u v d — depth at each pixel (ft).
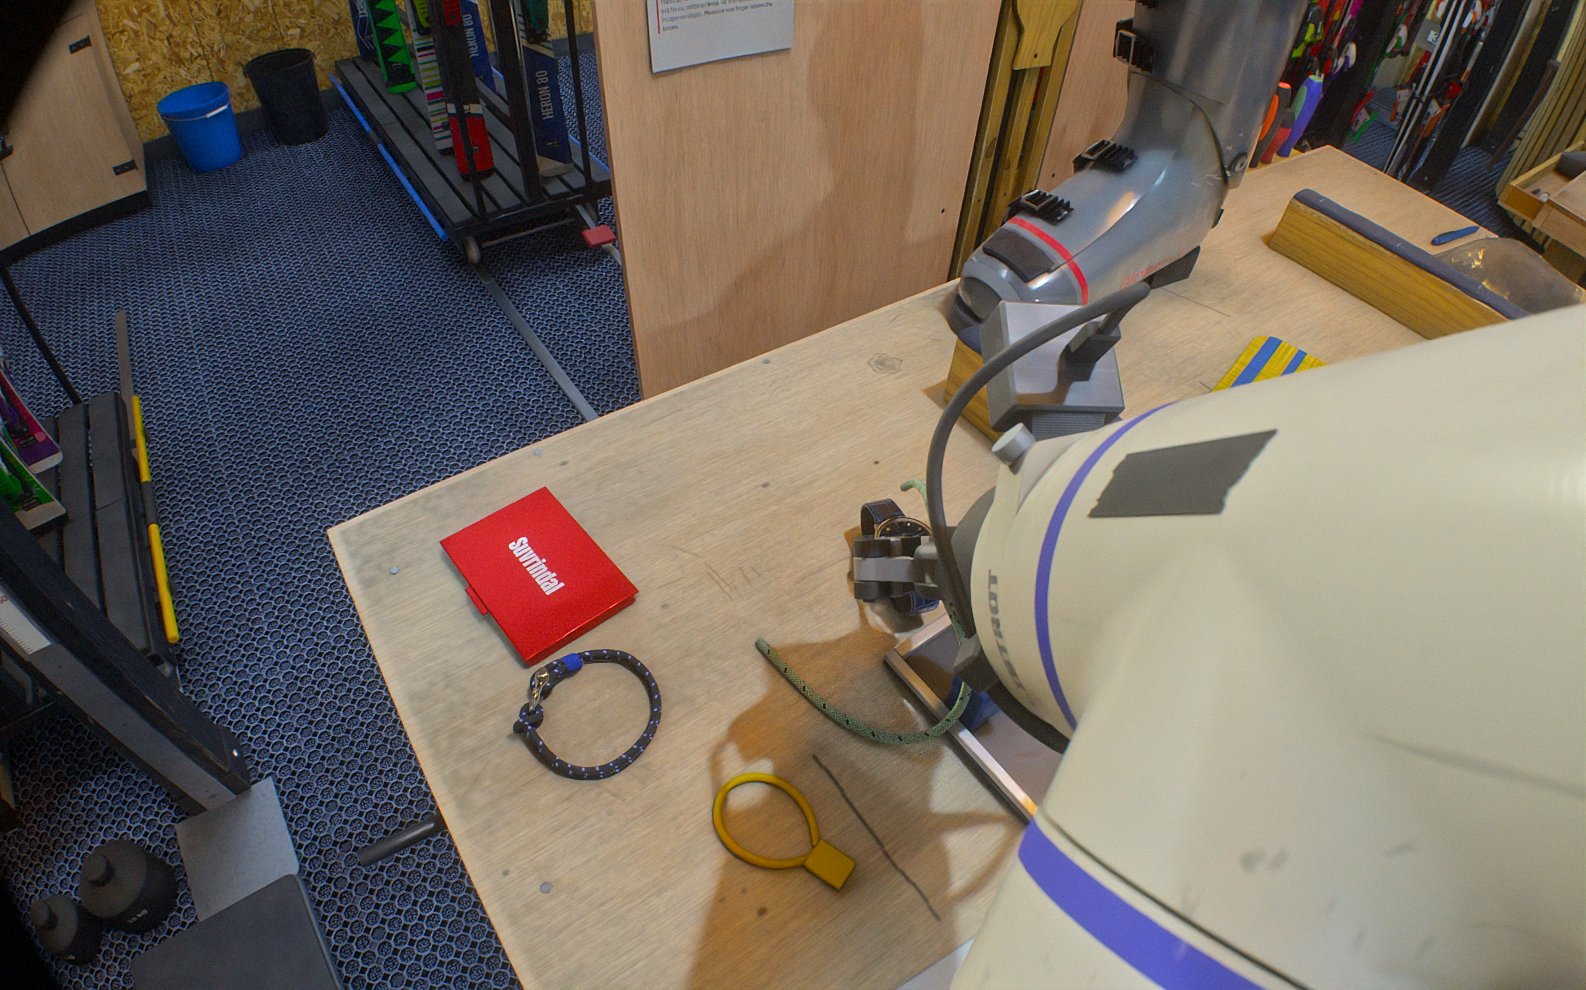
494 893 1.202
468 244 7.411
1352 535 0.313
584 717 1.415
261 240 7.792
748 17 3.036
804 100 3.479
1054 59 4.271
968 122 4.195
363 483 5.692
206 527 5.322
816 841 1.289
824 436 1.948
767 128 3.460
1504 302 2.294
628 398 6.528
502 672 1.460
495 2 5.858
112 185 7.672
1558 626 0.218
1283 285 2.619
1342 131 7.537
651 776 1.353
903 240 4.499
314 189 8.531
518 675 1.459
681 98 3.116
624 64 2.880
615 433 1.901
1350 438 0.343
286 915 3.641
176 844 3.888
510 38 6.115
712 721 1.429
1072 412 0.885
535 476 1.791
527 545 1.610
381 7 8.073
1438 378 0.319
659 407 1.974
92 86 6.897
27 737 4.108
